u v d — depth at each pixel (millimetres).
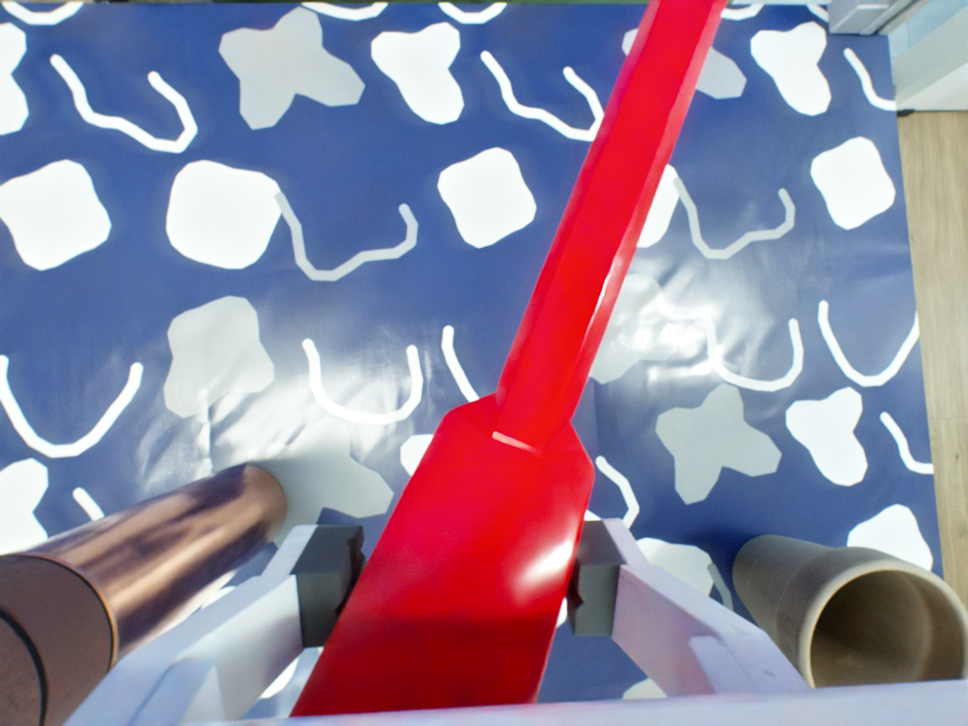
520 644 71
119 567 162
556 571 76
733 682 55
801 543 294
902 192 355
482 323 320
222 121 308
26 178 295
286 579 72
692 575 329
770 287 342
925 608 257
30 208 295
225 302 304
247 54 311
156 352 299
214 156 307
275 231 309
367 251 315
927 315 1307
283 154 311
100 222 299
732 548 332
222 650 62
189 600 193
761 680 55
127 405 296
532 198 327
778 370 340
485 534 77
